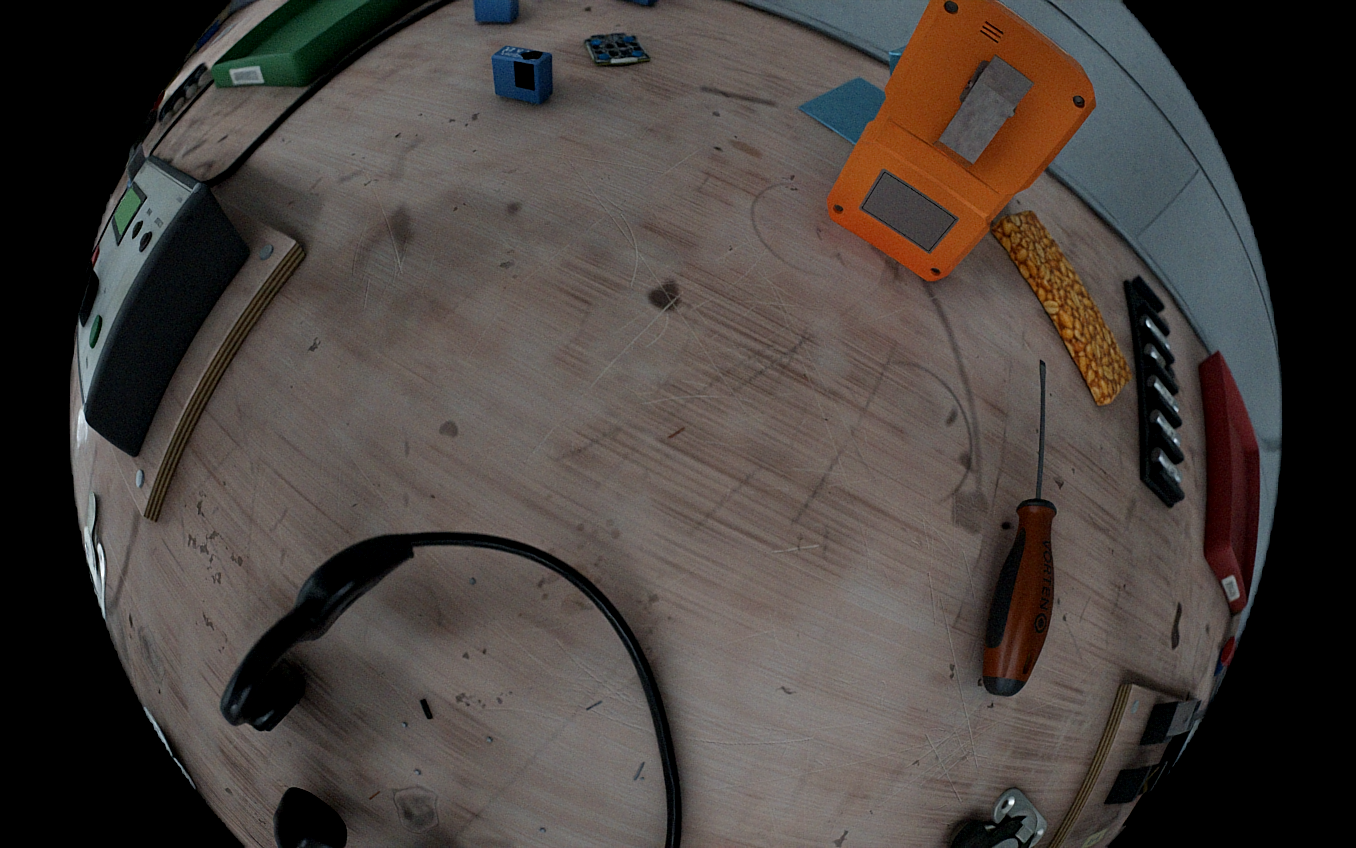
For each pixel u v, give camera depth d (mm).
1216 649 166
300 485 140
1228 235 177
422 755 118
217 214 122
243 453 139
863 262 207
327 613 98
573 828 117
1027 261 219
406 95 212
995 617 146
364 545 106
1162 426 199
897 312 200
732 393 175
